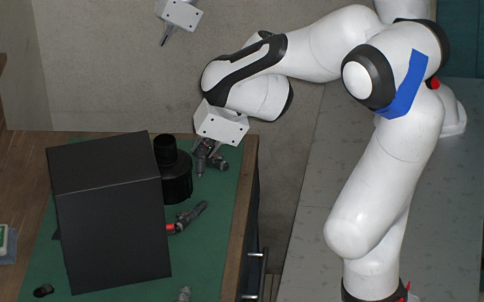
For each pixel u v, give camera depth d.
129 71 3.803
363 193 2.570
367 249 2.589
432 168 3.282
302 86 3.777
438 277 2.995
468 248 3.061
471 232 3.101
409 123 2.447
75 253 2.883
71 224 2.836
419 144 2.470
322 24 2.533
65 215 2.819
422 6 3.147
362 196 2.571
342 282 2.796
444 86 3.400
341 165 3.309
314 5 3.618
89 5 3.687
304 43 2.569
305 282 3.005
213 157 3.246
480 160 3.295
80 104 3.888
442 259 3.038
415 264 3.031
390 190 2.552
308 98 3.799
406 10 3.115
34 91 3.743
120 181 2.808
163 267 2.958
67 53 3.787
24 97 3.646
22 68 3.621
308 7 3.623
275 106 2.760
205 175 3.240
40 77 3.803
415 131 2.451
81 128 3.940
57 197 2.788
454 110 3.365
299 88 3.782
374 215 2.573
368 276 2.714
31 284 2.985
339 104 3.497
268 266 4.188
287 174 3.967
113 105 3.879
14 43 3.543
